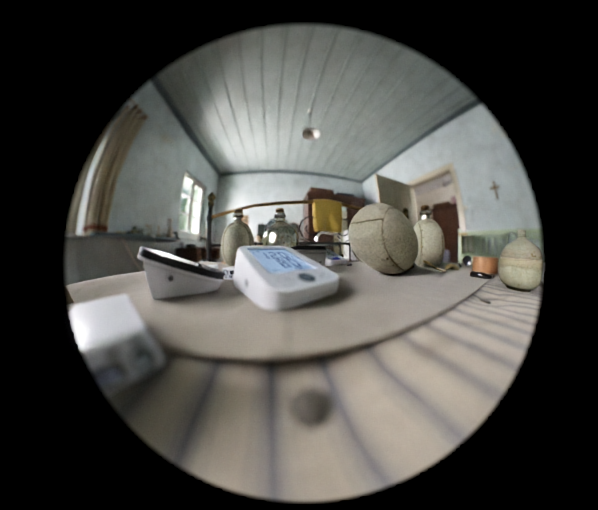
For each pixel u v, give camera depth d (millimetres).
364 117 1354
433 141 1186
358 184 3735
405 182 2149
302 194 3464
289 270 170
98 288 58
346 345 70
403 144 1734
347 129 1698
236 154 2294
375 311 111
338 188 3629
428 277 227
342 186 3646
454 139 801
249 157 2493
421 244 379
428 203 3373
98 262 361
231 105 1042
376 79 610
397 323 85
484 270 194
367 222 231
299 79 774
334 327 91
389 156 2245
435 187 2903
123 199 574
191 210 2070
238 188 3141
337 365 64
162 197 1204
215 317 98
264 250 226
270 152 2418
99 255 372
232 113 1196
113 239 493
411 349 59
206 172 2285
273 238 482
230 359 59
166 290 117
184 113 837
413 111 904
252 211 3271
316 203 717
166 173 1149
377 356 62
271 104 1181
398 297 138
